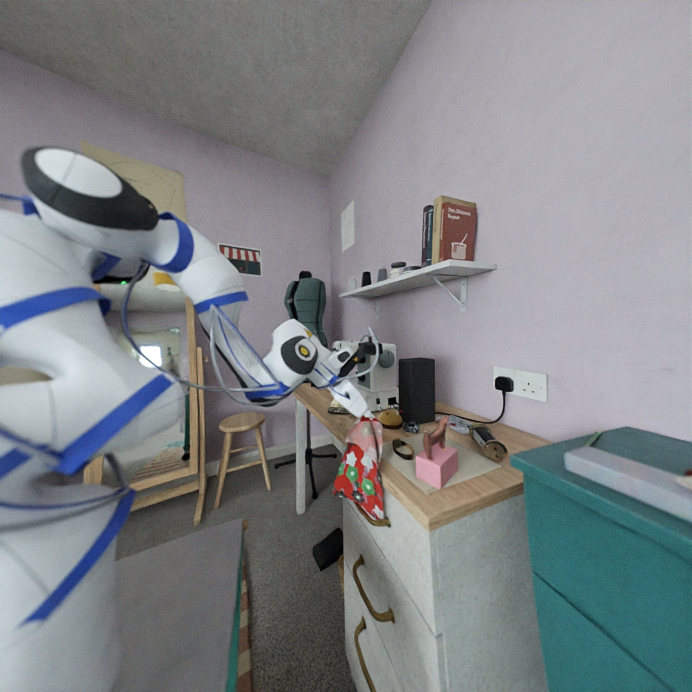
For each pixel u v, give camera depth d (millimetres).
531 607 615
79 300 364
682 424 598
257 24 1211
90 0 1217
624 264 646
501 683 570
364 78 1403
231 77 1410
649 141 630
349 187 1821
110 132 1585
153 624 431
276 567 1186
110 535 352
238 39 1262
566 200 732
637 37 664
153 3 1190
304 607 1041
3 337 321
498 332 885
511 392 851
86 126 1550
